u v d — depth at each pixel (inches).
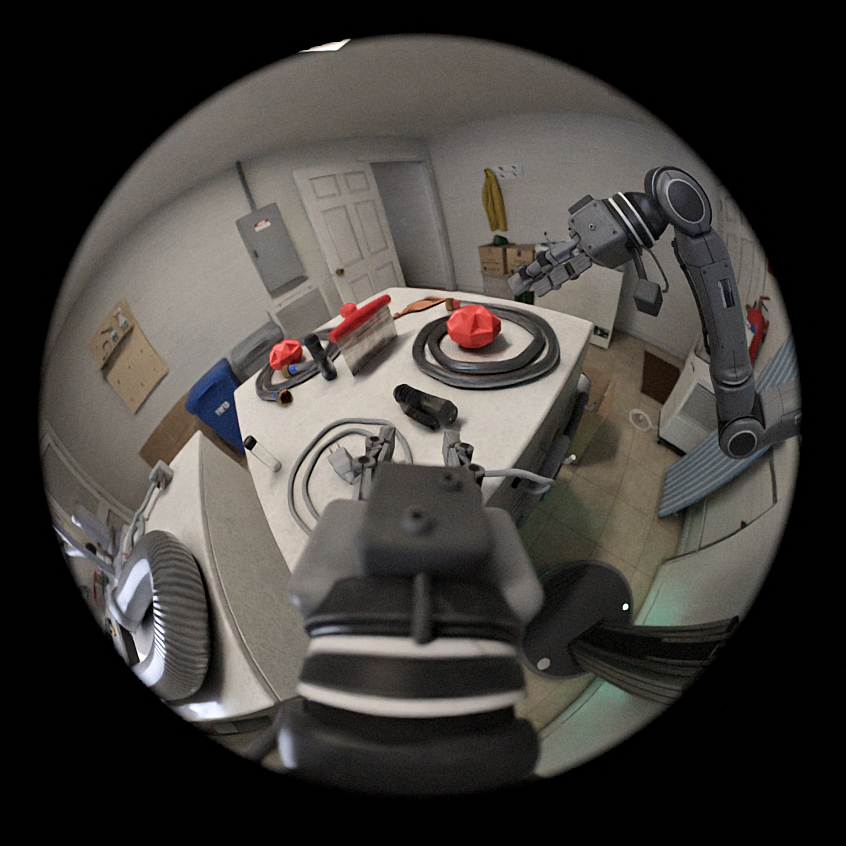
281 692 4.17
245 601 8.87
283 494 10.94
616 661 7.21
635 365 58.27
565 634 18.36
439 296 24.40
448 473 2.53
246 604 8.71
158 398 44.36
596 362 63.61
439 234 100.45
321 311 76.45
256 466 12.87
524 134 35.29
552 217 60.74
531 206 62.81
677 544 23.23
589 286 55.82
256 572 12.54
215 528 11.95
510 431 10.54
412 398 12.03
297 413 15.50
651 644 5.46
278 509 10.34
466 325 13.84
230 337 59.00
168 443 50.48
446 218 93.92
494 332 14.01
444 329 17.50
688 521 23.55
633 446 42.28
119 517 28.04
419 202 94.37
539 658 17.09
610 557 29.68
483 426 11.11
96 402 20.81
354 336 15.68
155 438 45.91
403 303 25.22
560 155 35.51
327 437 13.09
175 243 28.06
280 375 20.74
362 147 48.31
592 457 44.62
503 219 72.78
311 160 41.74
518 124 32.00
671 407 34.30
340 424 13.58
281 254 55.56
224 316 54.24
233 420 57.00
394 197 99.82
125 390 31.40
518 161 48.37
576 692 12.95
